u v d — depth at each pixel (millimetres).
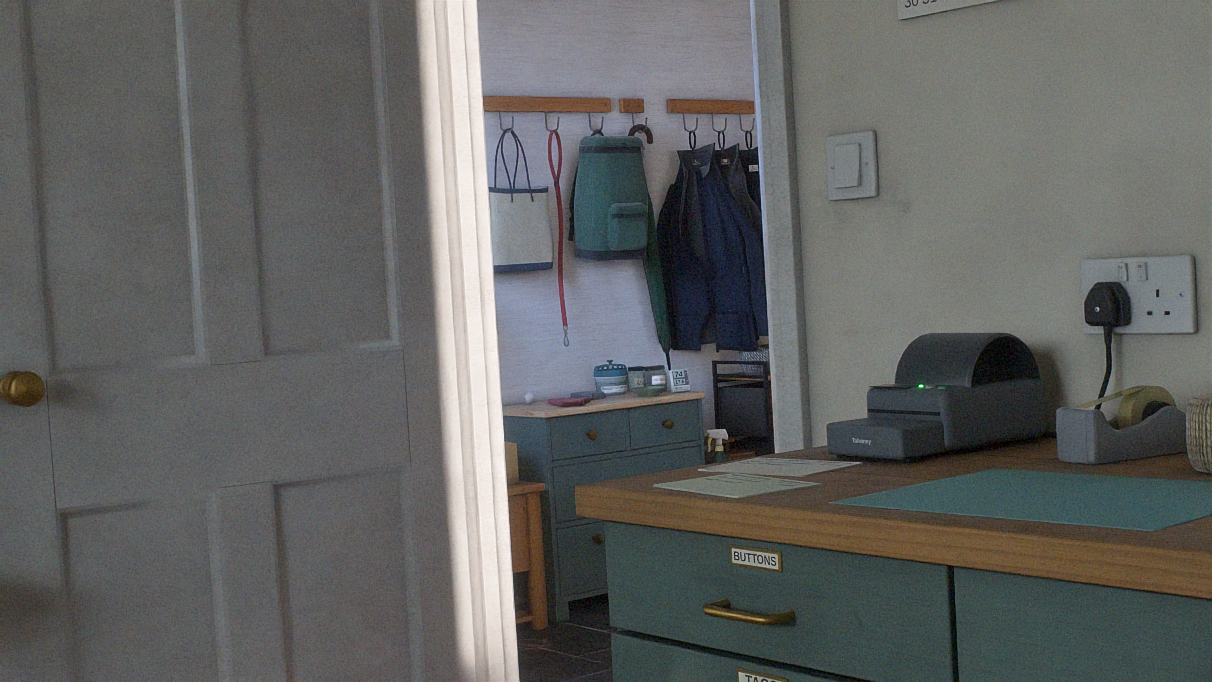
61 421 2599
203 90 2733
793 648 1595
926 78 2129
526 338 5819
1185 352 1868
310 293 2860
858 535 1491
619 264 6069
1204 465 1606
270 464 2805
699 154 6202
